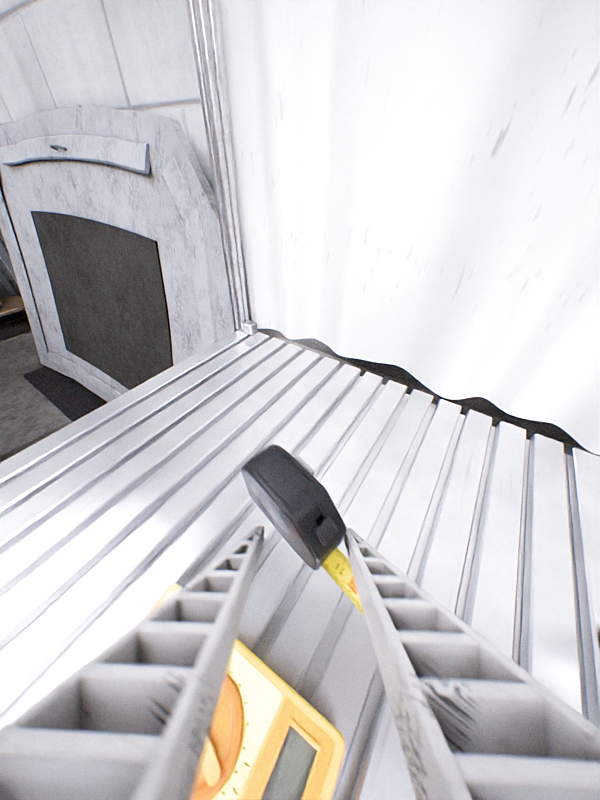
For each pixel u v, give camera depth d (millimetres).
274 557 212
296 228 357
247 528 228
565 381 288
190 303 751
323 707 154
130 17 565
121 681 59
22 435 1278
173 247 716
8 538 222
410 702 55
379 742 145
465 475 268
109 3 575
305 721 133
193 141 637
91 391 1511
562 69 183
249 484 146
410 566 219
